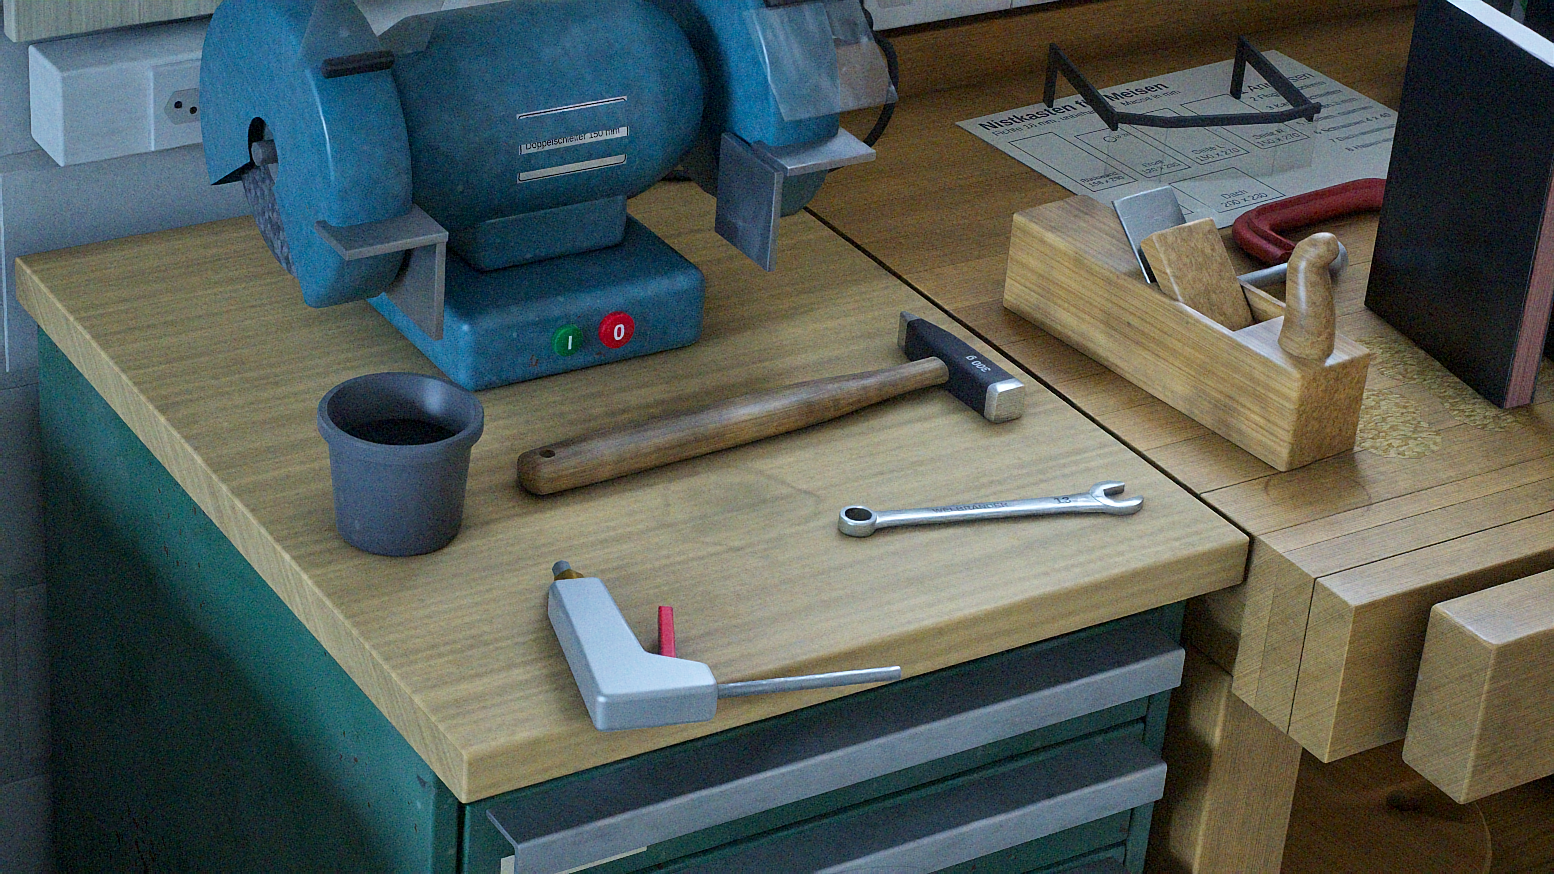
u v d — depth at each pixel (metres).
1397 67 2.423
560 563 1.702
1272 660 1.822
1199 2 2.420
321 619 1.692
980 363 1.915
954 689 1.777
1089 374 1.963
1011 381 1.899
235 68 1.849
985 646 1.735
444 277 1.807
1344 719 1.793
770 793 1.704
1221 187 2.210
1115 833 1.923
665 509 1.788
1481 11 1.936
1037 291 2.003
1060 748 1.864
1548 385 1.994
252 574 1.776
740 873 1.746
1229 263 1.940
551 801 1.660
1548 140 1.882
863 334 1.986
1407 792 2.286
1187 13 2.419
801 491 1.816
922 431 1.886
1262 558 1.811
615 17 1.899
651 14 1.918
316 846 1.777
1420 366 2.000
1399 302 2.035
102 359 1.895
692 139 1.935
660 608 1.669
